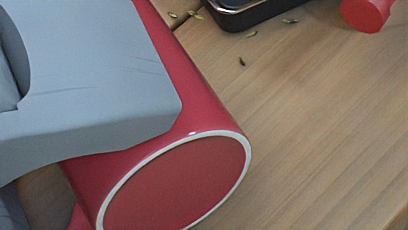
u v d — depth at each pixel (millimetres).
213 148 483
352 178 536
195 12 618
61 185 544
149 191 482
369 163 541
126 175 460
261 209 528
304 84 574
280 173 540
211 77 581
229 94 573
